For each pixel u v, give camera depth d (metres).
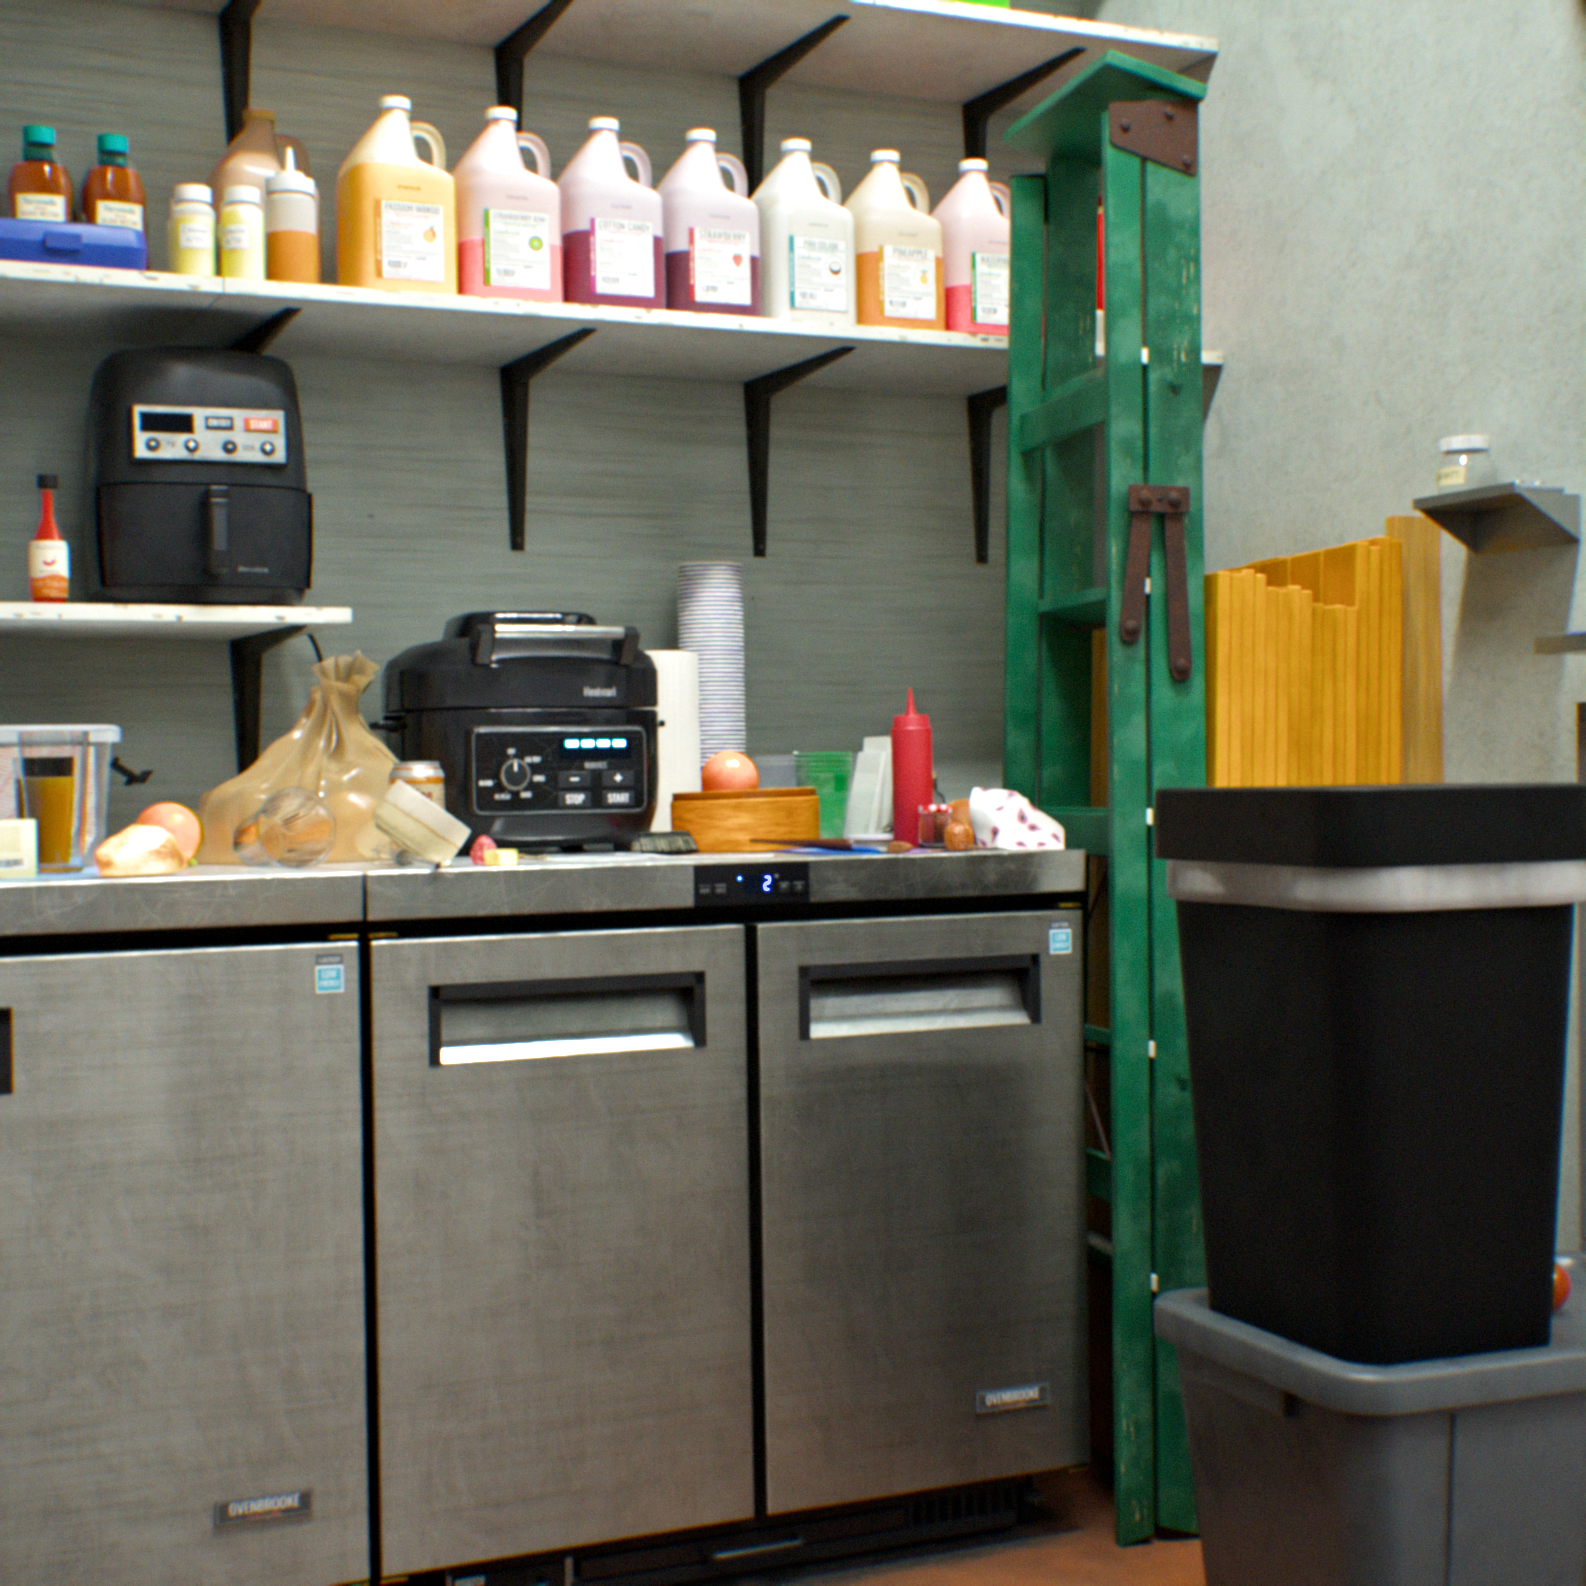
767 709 3.705
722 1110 2.756
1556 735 2.973
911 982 2.898
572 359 3.467
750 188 3.689
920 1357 2.866
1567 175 2.940
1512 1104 2.346
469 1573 2.666
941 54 3.588
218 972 2.509
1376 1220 2.301
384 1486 2.583
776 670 3.712
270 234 3.062
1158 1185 2.940
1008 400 3.308
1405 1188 2.305
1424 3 3.176
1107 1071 3.316
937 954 2.878
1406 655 3.136
